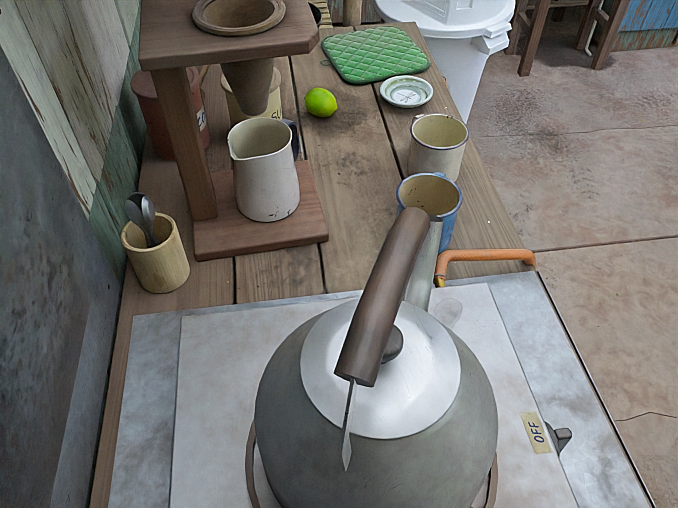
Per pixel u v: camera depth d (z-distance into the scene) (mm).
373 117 992
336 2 2701
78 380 568
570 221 1931
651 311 1678
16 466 433
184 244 791
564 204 1987
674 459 1384
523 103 2404
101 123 749
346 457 332
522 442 510
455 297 620
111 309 692
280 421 384
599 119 2323
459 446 367
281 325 596
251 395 543
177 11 615
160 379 648
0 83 472
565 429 529
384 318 285
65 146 613
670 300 1705
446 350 380
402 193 767
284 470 379
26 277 480
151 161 913
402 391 356
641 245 1855
